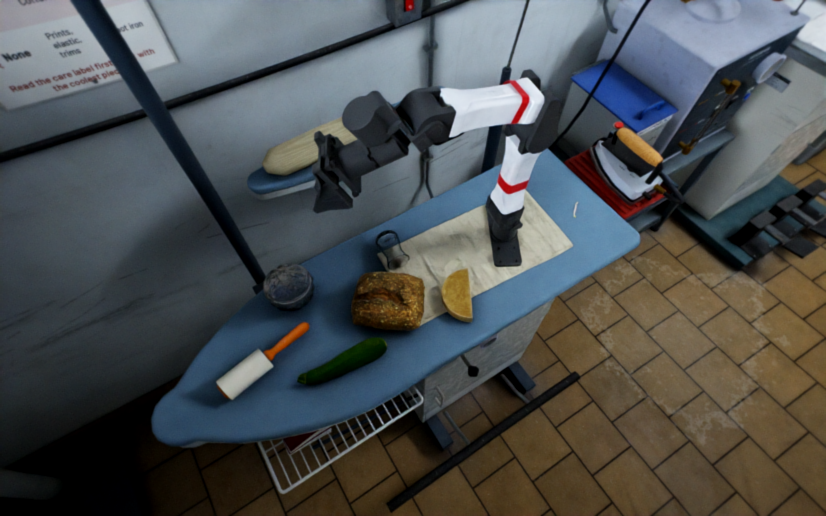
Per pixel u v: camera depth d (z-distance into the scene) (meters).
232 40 1.007
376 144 0.727
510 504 1.748
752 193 2.420
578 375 1.826
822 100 1.725
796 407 1.954
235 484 1.770
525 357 2.032
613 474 1.808
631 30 1.402
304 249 1.691
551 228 1.250
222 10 0.955
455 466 1.808
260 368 1.005
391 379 1.039
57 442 1.750
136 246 1.276
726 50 1.423
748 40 1.445
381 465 1.806
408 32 1.236
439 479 1.785
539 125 0.844
